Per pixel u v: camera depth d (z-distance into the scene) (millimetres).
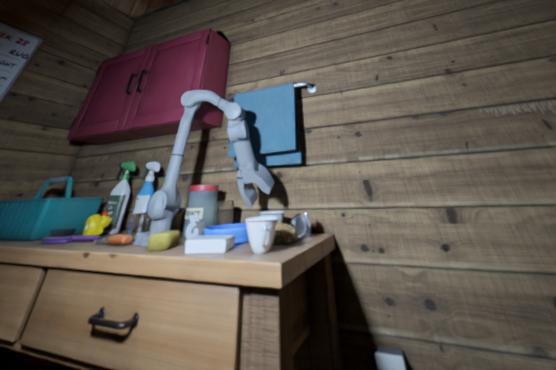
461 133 855
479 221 723
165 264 597
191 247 634
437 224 755
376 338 680
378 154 920
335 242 828
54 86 1578
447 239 729
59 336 617
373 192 862
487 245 692
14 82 1412
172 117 1150
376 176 884
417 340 655
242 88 1347
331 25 1342
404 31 1149
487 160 790
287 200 956
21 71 1453
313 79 1202
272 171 1039
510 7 1019
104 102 1437
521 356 580
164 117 1171
